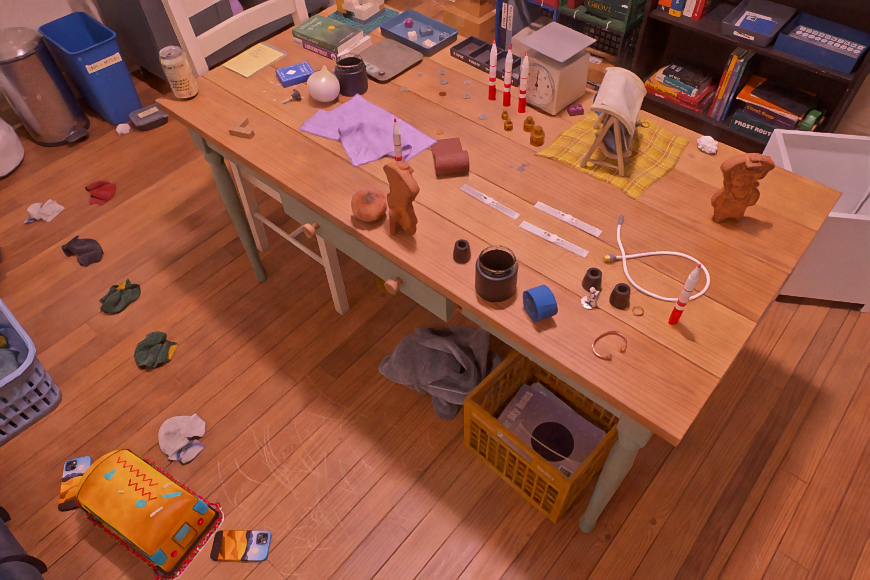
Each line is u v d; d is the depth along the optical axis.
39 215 2.379
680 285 1.158
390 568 1.553
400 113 1.527
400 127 1.489
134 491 1.510
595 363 1.056
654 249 1.217
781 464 1.693
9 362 1.873
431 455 1.739
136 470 1.551
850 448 1.716
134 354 1.968
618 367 1.049
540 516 1.623
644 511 1.624
